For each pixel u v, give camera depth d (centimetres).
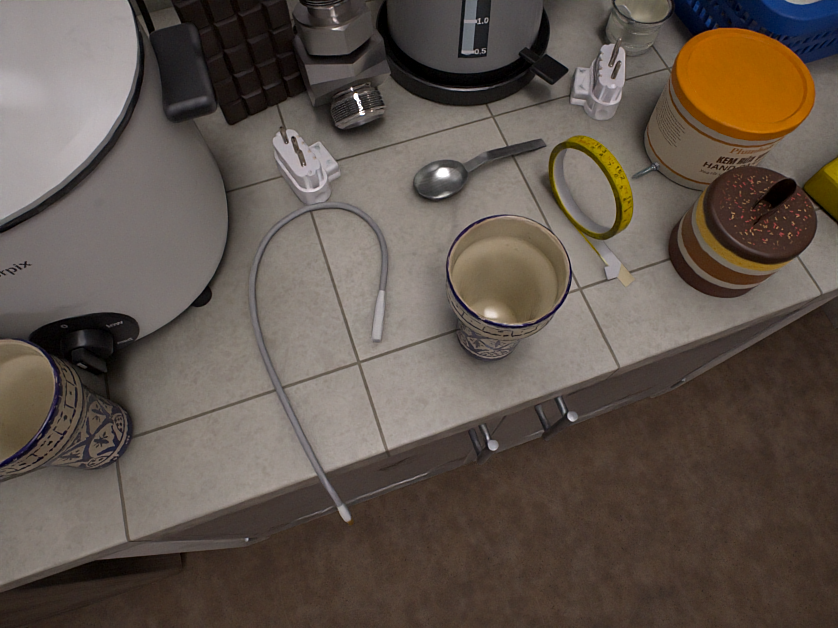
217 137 53.5
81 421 34.6
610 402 103.6
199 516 40.3
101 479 41.2
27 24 30.5
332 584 114.3
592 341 45.3
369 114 49.8
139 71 31.8
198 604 112.8
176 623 111.4
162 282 39.9
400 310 46.4
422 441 43.8
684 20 59.1
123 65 31.3
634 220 49.8
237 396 43.6
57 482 41.1
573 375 44.2
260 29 46.2
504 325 33.1
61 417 32.1
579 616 111.8
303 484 43.0
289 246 48.8
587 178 51.5
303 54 47.5
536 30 52.7
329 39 45.1
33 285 32.6
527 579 114.5
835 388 130.0
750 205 41.5
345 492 87.5
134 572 92.5
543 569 115.2
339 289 47.2
